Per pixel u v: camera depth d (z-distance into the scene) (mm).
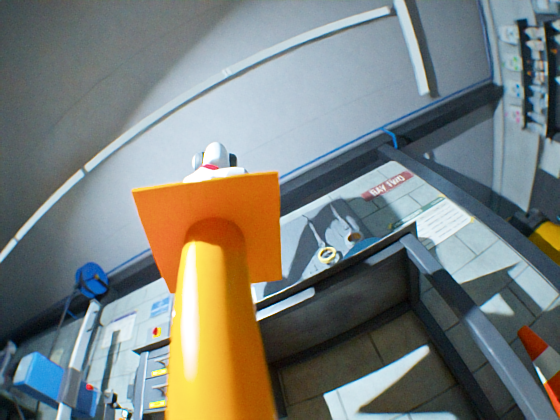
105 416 844
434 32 1865
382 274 885
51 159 1755
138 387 726
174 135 1974
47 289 2447
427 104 2267
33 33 1147
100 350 1651
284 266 1579
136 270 2370
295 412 879
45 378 821
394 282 933
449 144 2577
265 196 590
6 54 1120
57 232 2119
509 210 2910
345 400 844
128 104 1745
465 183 2957
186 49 1643
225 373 278
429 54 1985
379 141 2237
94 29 1345
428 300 1016
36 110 1495
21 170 1691
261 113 2041
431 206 1416
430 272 650
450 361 722
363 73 2008
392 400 762
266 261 693
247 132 2100
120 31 1425
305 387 958
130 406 1138
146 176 2091
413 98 2209
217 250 489
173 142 2001
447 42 1932
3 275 2166
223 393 253
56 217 2038
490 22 1688
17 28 1049
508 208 2919
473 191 3078
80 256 2329
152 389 706
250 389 273
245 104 1975
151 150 1988
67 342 1928
